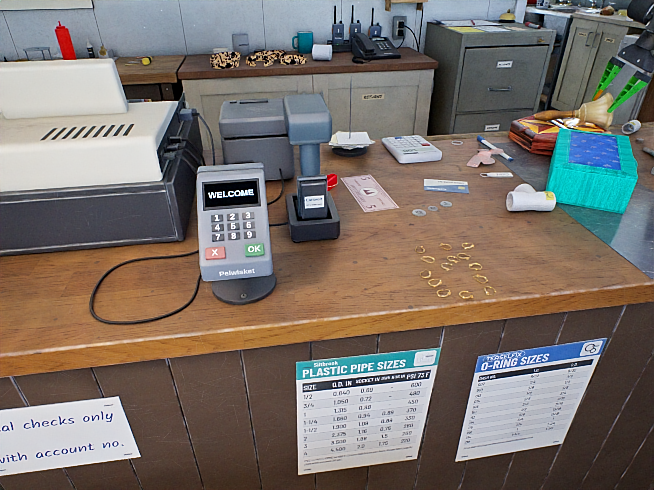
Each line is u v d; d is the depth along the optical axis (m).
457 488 0.894
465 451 0.823
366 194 0.863
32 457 0.653
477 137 1.113
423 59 2.138
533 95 2.220
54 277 0.645
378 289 0.614
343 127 2.211
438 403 0.735
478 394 0.736
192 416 0.661
